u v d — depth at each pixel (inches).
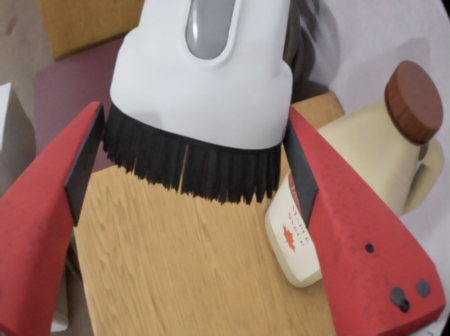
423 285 2.39
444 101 11.58
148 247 14.83
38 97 28.02
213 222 15.68
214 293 14.40
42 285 2.50
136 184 15.93
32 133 36.08
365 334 2.26
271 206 14.59
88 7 30.54
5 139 27.76
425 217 14.25
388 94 7.63
